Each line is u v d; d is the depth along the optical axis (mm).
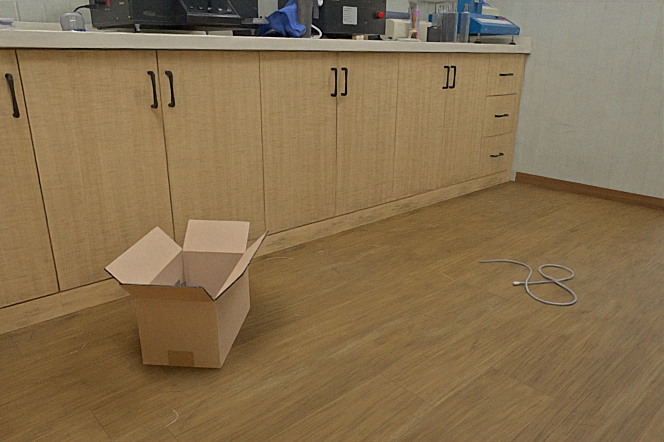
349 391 1332
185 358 1424
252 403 1284
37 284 1622
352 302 1807
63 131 1564
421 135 2761
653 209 2923
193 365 1429
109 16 1881
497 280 1991
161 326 1396
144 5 1753
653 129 2854
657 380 1387
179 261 1681
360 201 2559
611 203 3035
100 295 1772
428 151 2838
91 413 1244
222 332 1427
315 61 2152
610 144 3038
